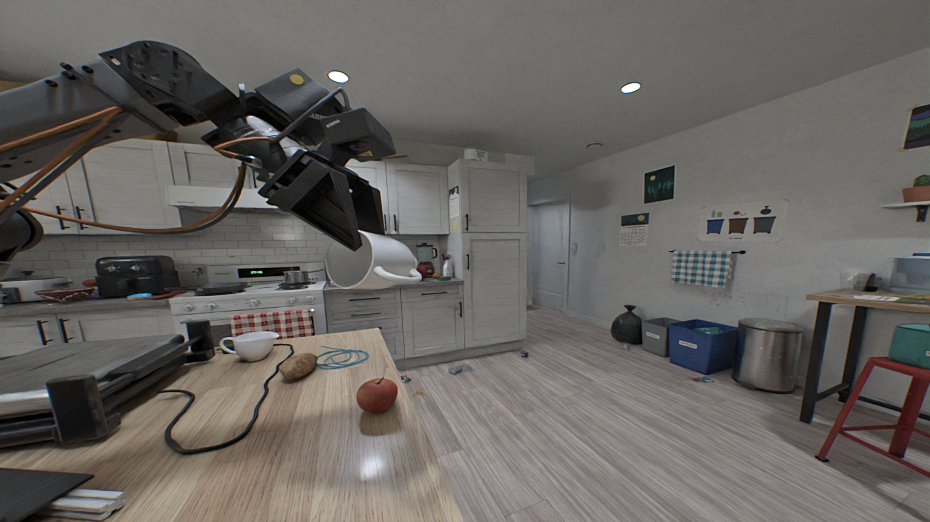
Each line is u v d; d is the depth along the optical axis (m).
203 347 0.703
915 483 1.149
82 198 1.631
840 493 1.109
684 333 2.192
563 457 1.318
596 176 3.288
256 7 1.121
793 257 1.904
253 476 0.352
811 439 1.411
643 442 1.408
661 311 2.738
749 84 1.729
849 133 1.655
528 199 4.499
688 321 2.393
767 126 1.964
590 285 3.506
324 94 0.303
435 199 2.413
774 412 1.637
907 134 1.488
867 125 1.597
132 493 0.330
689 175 2.422
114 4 1.097
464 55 1.424
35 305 1.492
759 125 2.000
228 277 2.127
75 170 1.606
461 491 1.144
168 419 0.472
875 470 1.216
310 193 0.268
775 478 1.183
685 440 1.418
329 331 1.979
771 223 1.986
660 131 2.442
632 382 2.014
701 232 2.377
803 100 1.805
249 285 2.123
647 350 2.563
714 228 2.291
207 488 0.335
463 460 1.309
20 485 0.317
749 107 2.027
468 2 1.113
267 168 0.289
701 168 2.339
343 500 0.316
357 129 0.270
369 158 0.329
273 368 0.666
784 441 1.400
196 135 2.028
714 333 2.236
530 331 3.225
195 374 0.640
